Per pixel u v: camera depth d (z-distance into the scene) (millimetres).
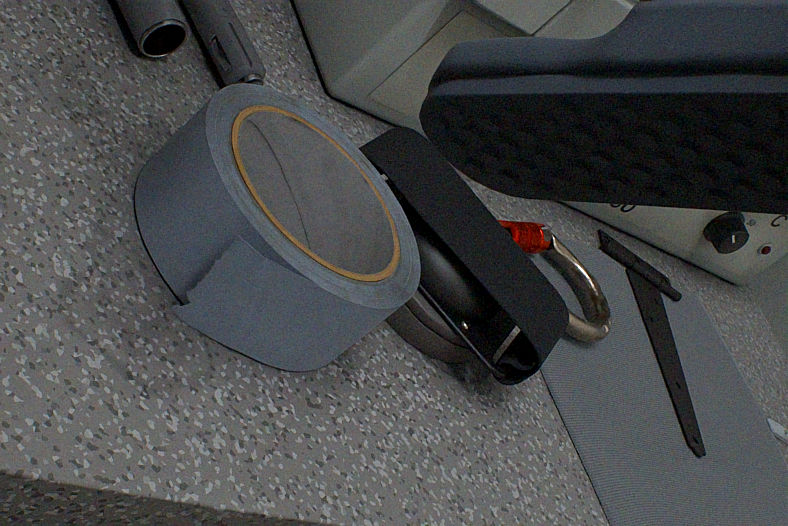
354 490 489
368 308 487
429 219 574
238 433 461
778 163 132
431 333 579
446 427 563
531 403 631
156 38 576
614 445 666
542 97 144
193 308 474
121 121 528
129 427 423
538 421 625
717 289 943
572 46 146
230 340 484
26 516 398
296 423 489
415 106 699
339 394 521
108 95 532
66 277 445
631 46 138
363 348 554
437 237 582
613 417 686
